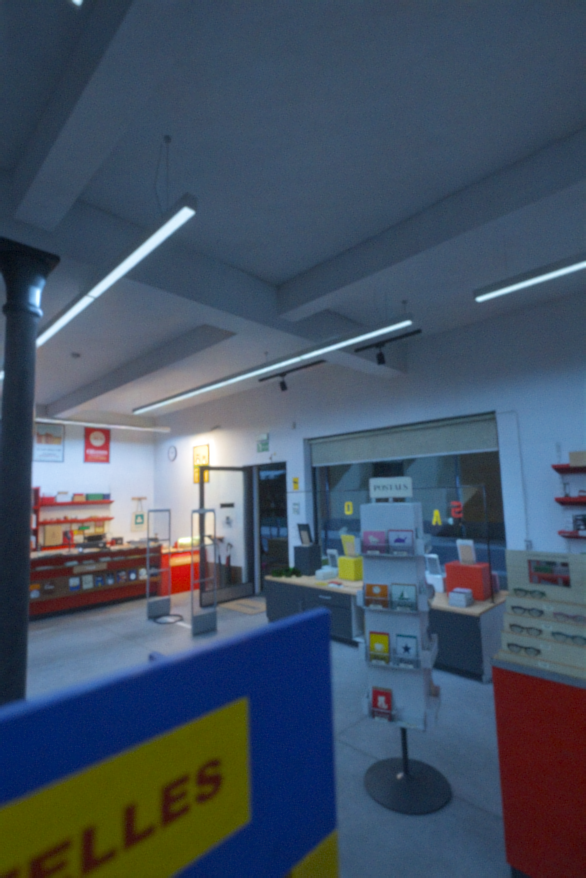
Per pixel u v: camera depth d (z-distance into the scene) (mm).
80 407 7260
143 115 2074
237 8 1630
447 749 2811
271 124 2145
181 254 3133
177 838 354
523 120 2164
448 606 4012
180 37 1462
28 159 2184
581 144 2216
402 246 2930
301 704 466
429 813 2259
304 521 6395
